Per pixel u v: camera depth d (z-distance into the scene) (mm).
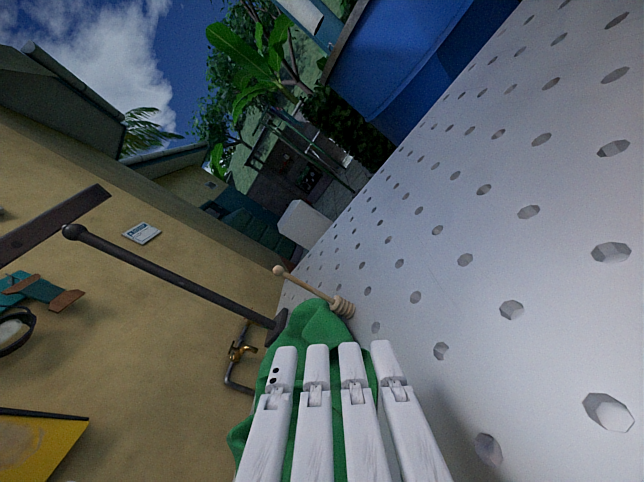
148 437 739
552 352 108
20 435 572
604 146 139
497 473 102
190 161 5595
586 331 103
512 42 296
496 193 186
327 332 236
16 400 639
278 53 6438
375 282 260
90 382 748
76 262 974
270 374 120
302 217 1971
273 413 97
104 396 745
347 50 688
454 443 120
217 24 5635
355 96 825
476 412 120
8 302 751
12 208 974
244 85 8141
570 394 97
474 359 134
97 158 2076
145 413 774
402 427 87
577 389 96
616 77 161
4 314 741
